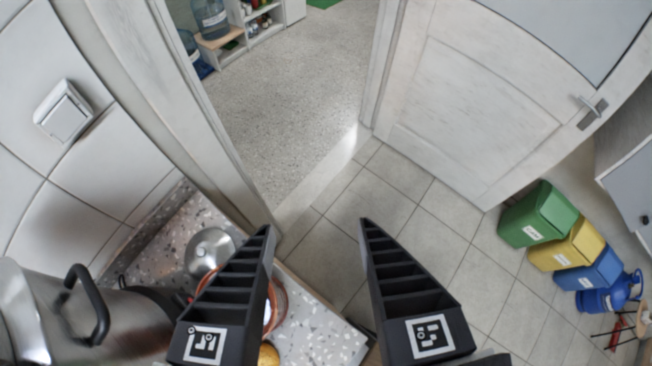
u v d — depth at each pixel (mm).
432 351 82
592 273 859
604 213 861
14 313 78
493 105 919
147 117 347
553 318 1093
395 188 1526
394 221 1434
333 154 1632
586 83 526
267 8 1960
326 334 414
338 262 1333
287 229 1415
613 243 868
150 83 306
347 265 1326
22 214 192
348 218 1444
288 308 433
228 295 120
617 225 799
